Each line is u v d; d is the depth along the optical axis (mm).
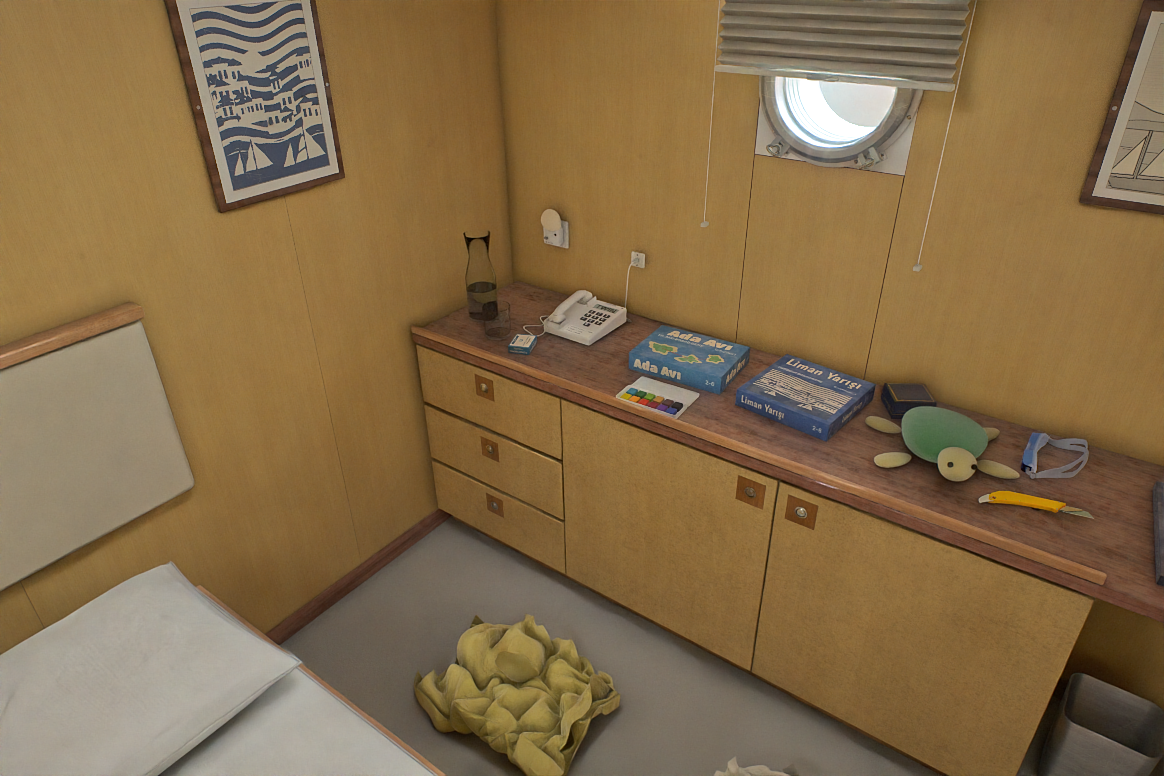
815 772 1854
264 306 1855
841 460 1676
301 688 1471
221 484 1904
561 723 1830
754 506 1756
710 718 1985
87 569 1691
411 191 2121
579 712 1832
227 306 1777
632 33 1959
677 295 2215
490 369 2103
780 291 2013
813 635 1813
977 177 1627
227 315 1784
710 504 1835
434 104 2097
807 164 1831
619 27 1974
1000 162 1590
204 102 1586
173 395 1734
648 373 2012
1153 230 1483
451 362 2209
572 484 2112
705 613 2007
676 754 1900
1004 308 1703
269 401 1947
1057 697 2017
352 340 2107
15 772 1187
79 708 1286
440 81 2090
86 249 1501
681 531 1933
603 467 2007
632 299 2320
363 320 2117
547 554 2321
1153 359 1573
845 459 1679
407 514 2506
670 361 1969
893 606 1641
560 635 2228
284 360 1947
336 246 1973
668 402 1867
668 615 2100
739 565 1862
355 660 2162
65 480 1558
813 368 1936
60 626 1450
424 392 2353
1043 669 1491
